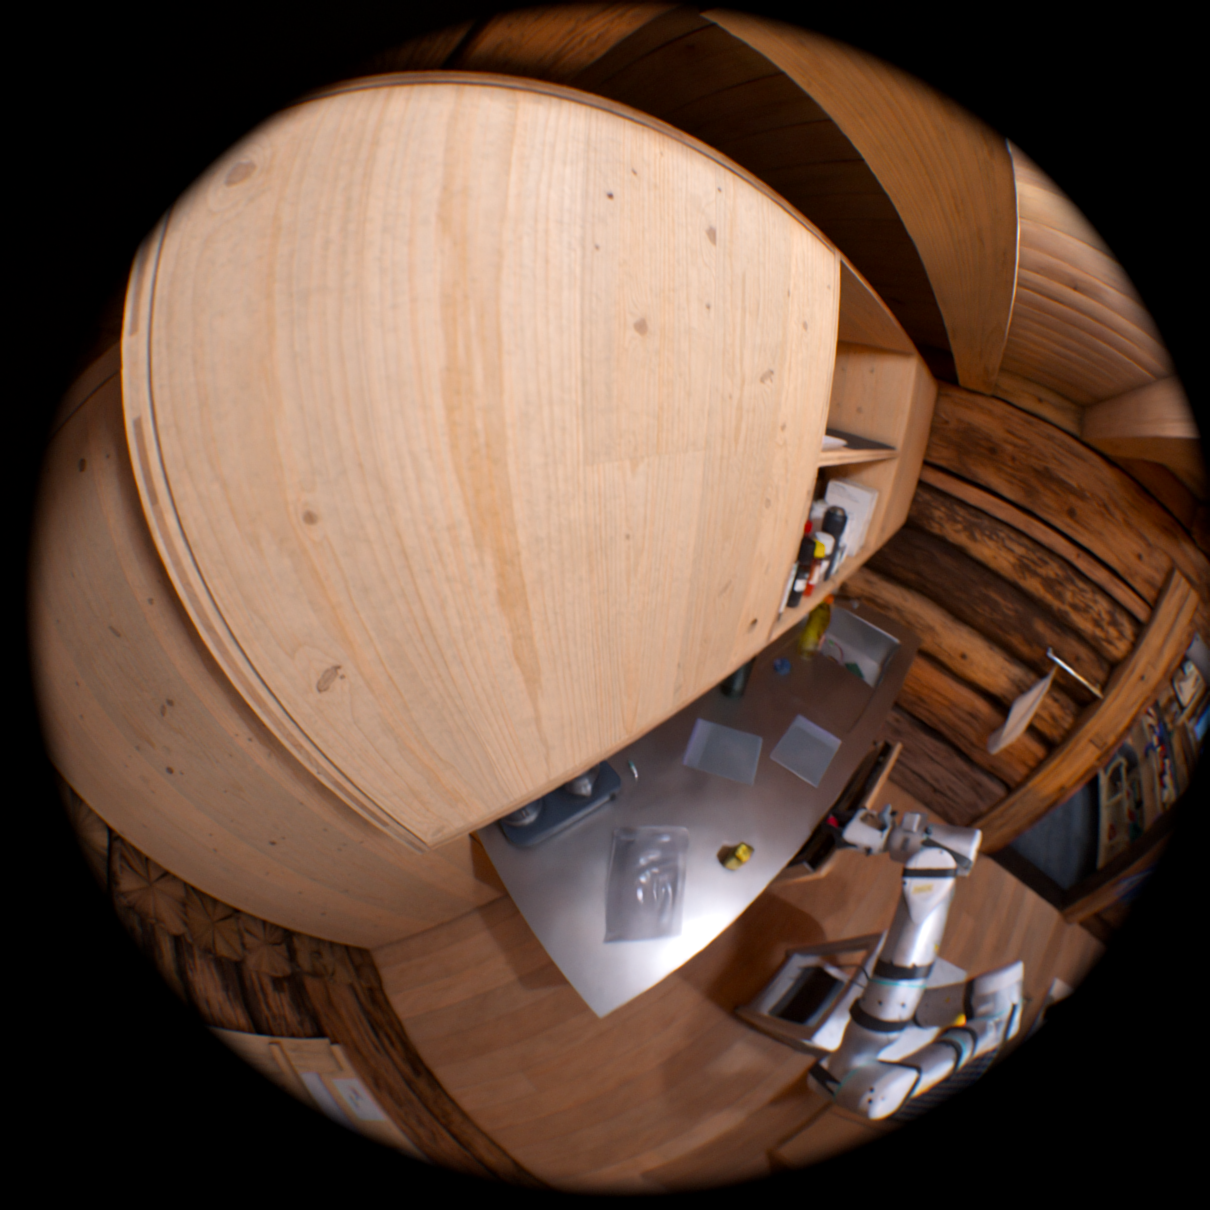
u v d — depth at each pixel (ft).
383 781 0.697
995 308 0.625
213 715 0.869
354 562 0.478
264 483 0.324
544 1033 2.070
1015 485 2.403
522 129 0.206
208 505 0.264
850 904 3.370
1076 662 1.968
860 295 1.099
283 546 0.382
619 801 2.610
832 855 2.169
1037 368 1.323
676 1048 1.902
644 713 1.345
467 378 0.458
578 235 0.406
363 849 1.837
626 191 0.380
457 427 0.491
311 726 0.519
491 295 0.401
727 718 3.320
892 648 4.323
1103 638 1.536
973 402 2.491
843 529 2.145
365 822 1.762
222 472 0.265
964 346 1.332
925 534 3.934
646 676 1.214
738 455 0.961
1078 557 1.799
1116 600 1.352
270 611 0.399
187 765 0.746
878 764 2.938
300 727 0.515
